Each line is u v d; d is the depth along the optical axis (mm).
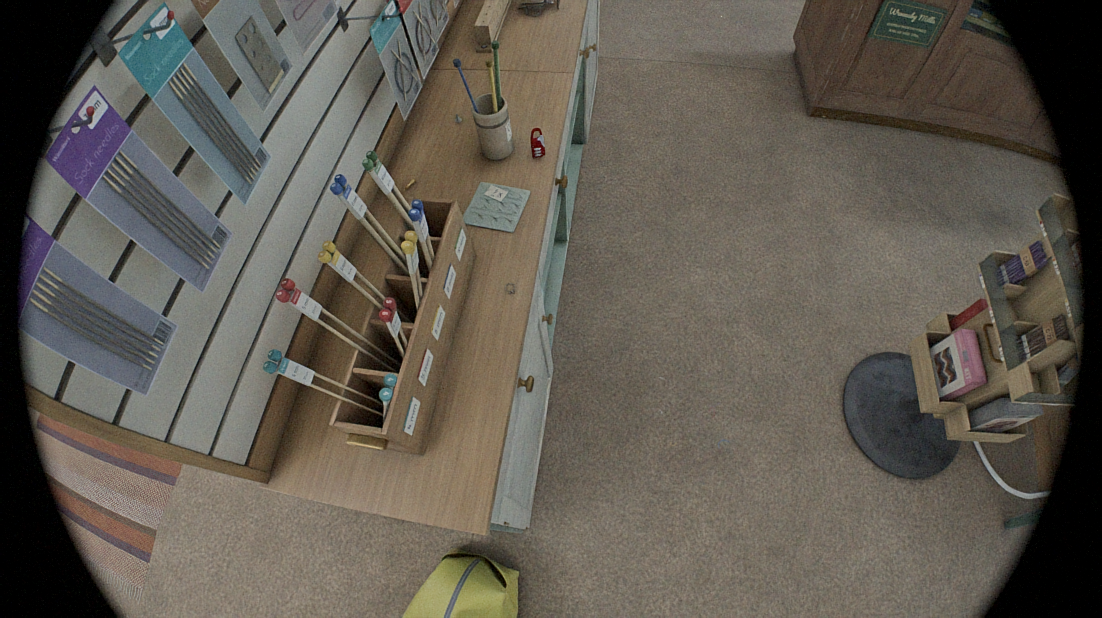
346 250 946
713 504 1477
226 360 650
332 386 831
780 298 1807
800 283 1833
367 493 740
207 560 1461
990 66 1745
